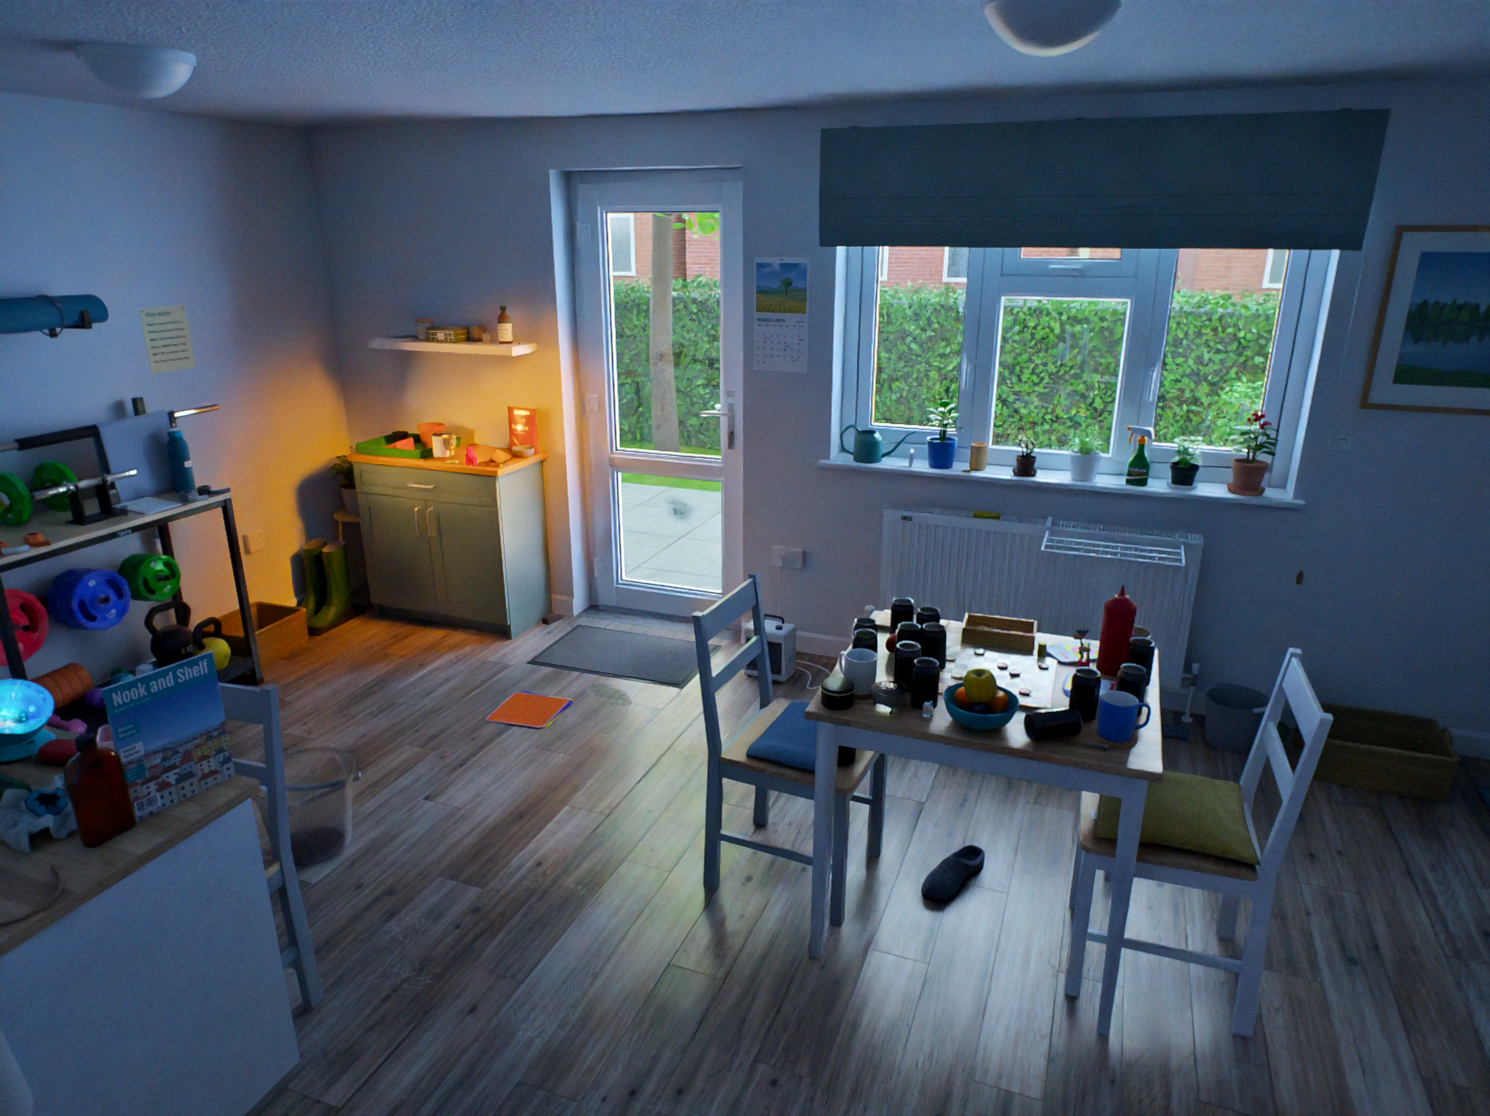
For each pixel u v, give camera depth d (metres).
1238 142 3.215
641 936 2.667
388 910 2.768
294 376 4.686
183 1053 1.954
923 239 3.679
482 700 4.002
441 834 3.116
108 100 3.580
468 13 2.130
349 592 4.854
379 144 4.476
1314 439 3.470
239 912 2.046
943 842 3.078
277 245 4.504
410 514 4.565
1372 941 2.652
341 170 4.591
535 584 4.726
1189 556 3.618
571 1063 2.261
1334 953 2.608
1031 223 3.518
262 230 4.417
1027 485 3.883
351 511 4.874
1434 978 2.521
